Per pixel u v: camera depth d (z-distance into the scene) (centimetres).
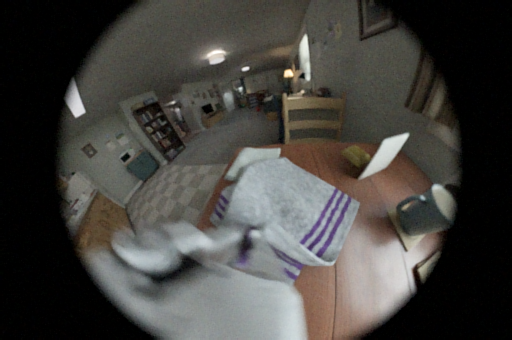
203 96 373.0
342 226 13.0
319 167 25.6
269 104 275.7
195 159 203.0
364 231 10.7
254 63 311.7
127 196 141.7
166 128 224.1
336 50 46.6
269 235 7.7
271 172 26.4
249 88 598.3
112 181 107.4
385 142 10.5
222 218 16.7
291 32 107.3
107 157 97.2
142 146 192.1
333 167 24.2
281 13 56.5
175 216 97.9
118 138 122.7
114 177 113.6
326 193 19.1
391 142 10.6
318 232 13.1
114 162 115.5
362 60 28.4
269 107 282.6
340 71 55.2
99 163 77.3
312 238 12.8
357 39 22.1
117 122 113.6
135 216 101.2
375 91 29.7
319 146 32.5
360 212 13.5
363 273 5.9
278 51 212.5
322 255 10.0
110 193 95.1
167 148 239.7
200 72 230.3
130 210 114.3
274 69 479.6
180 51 89.0
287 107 50.6
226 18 56.0
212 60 155.0
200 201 111.8
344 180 20.2
